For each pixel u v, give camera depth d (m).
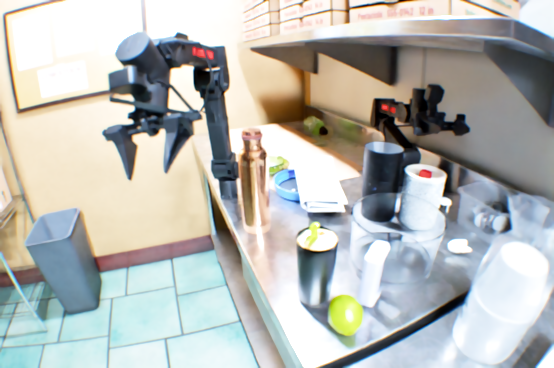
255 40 1.272
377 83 1.233
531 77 0.468
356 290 0.550
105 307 1.588
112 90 0.367
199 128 1.783
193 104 1.713
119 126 0.421
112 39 1.386
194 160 1.850
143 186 1.790
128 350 1.320
